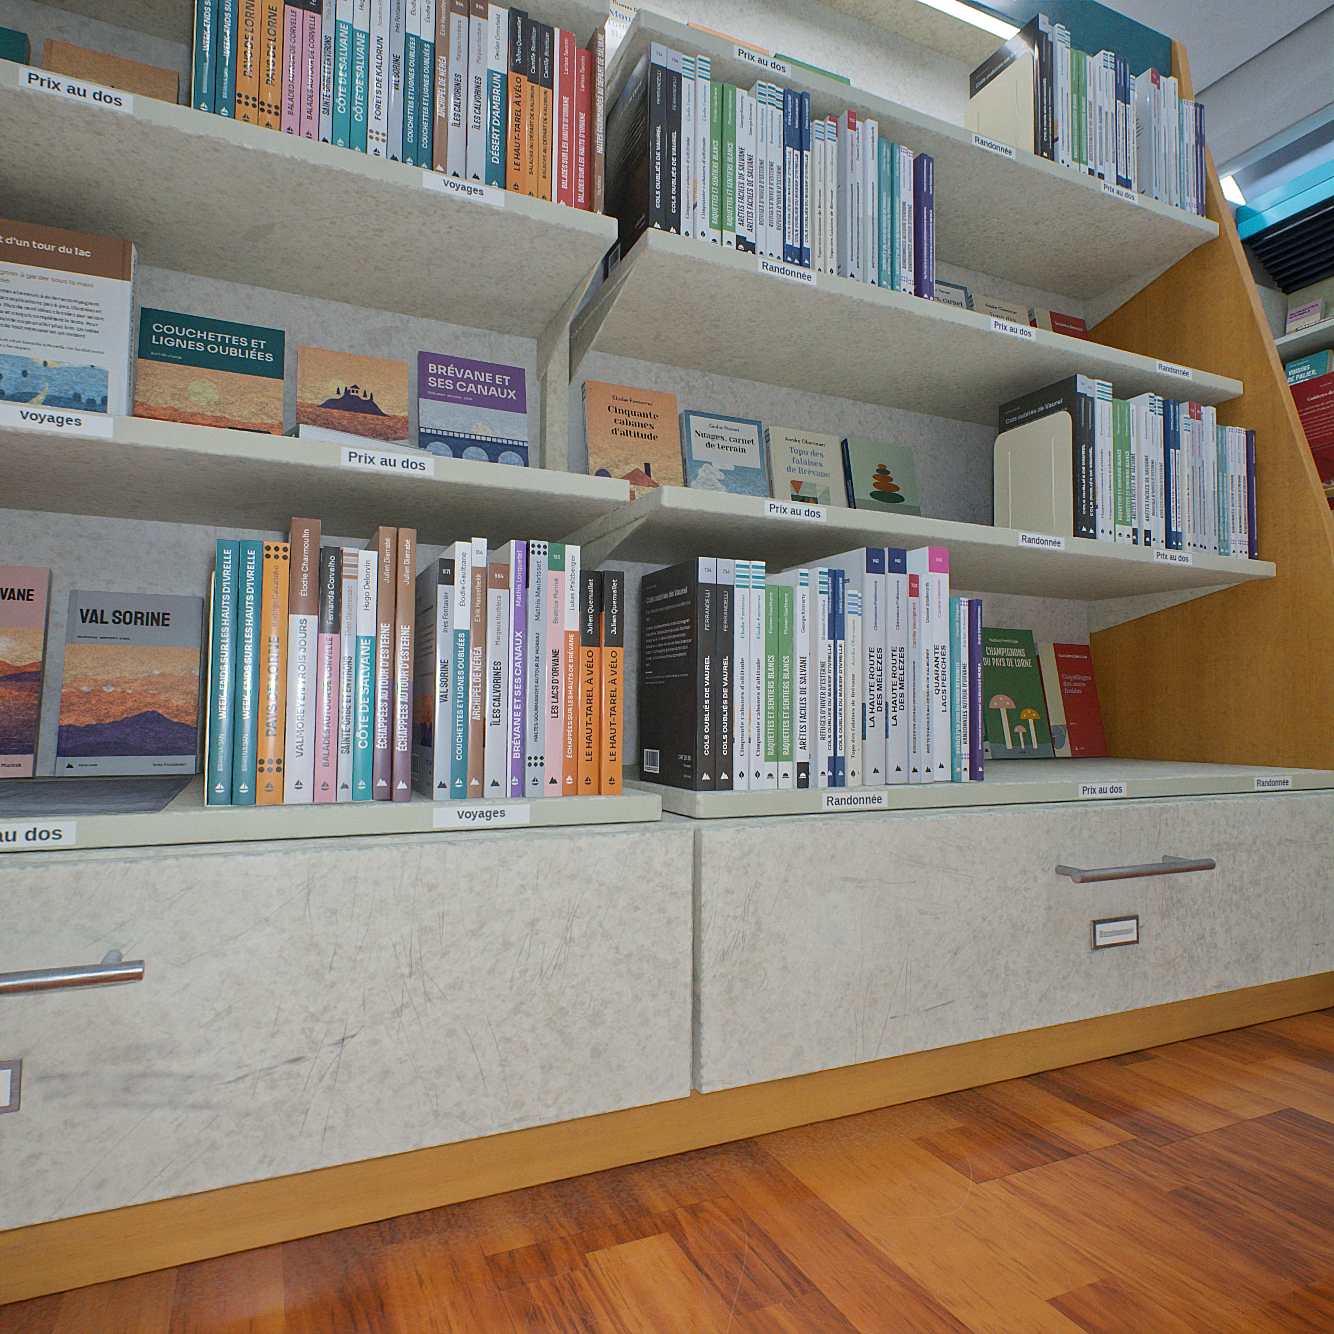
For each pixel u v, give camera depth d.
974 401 1.328
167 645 0.918
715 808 0.766
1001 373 1.218
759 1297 0.572
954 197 1.238
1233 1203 0.688
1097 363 1.181
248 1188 0.617
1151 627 1.419
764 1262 0.609
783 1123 0.800
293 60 0.777
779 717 0.818
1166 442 1.190
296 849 0.602
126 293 0.798
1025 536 1.043
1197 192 1.338
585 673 0.740
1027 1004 0.863
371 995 0.609
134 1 0.907
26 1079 0.526
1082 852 0.903
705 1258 0.612
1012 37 1.246
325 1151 0.593
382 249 0.904
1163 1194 0.700
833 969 0.770
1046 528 1.143
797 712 0.821
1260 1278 0.596
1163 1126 0.815
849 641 0.849
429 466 0.753
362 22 0.803
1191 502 1.193
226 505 0.859
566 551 0.738
